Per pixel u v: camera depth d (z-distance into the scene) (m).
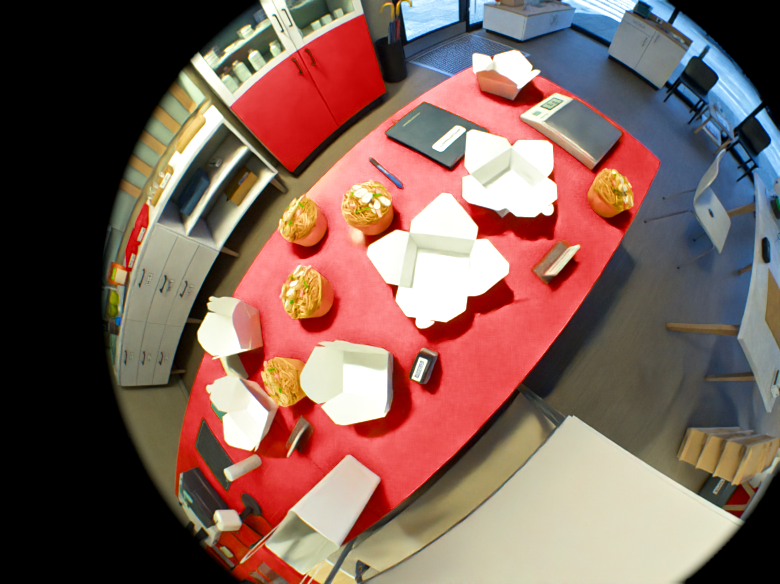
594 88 1.723
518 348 0.514
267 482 0.456
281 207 1.537
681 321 1.408
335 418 0.378
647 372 1.364
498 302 0.527
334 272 0.537
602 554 0.174
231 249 1.500
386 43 1.368
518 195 0.560
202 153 0.892
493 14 1.552
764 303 0.670
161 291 0.811
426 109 0.582
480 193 0.481
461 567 0.336
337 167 0.578
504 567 0.271
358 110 1.502
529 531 0.325
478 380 0.505
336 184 0.570
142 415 0.622
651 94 1.768
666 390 1.341
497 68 0.588
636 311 1.421
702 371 1.349
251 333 0.464
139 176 0.459
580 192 0.564
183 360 1.363
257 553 0.250
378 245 0.452
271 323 0.521
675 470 1.235
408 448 0.484
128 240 0.574
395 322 0.522
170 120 0.463
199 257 1.062
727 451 0.794
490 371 0.507
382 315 0.524
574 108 0.560
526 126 0.594
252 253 1.490
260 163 1.299
